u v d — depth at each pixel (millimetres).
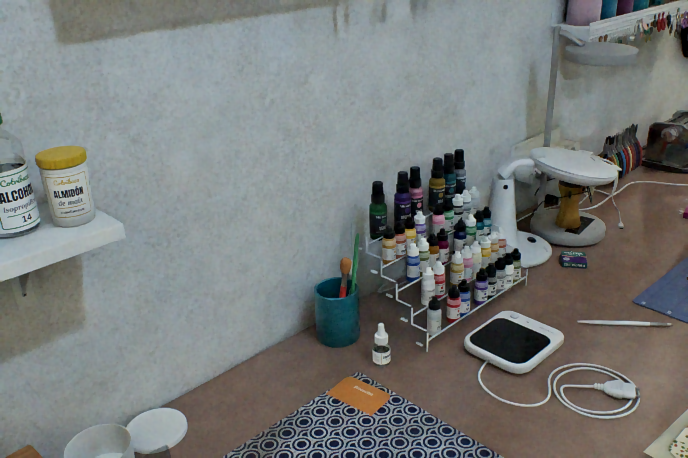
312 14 1084
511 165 1417
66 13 818
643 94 2080
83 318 949
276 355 1190
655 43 2037
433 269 1234
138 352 1031
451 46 1355
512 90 1557
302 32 1080
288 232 1182
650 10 1721
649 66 2053
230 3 973
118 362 1010
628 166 1881
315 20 1092
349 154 1235
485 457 947
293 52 1078
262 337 1210
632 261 1462
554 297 1337
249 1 994
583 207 1734
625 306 1298
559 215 1573
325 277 1284
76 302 935
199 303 1087
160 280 1022
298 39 1078
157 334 1046
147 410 1074
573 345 1188
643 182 1874
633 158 1894
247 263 1135
